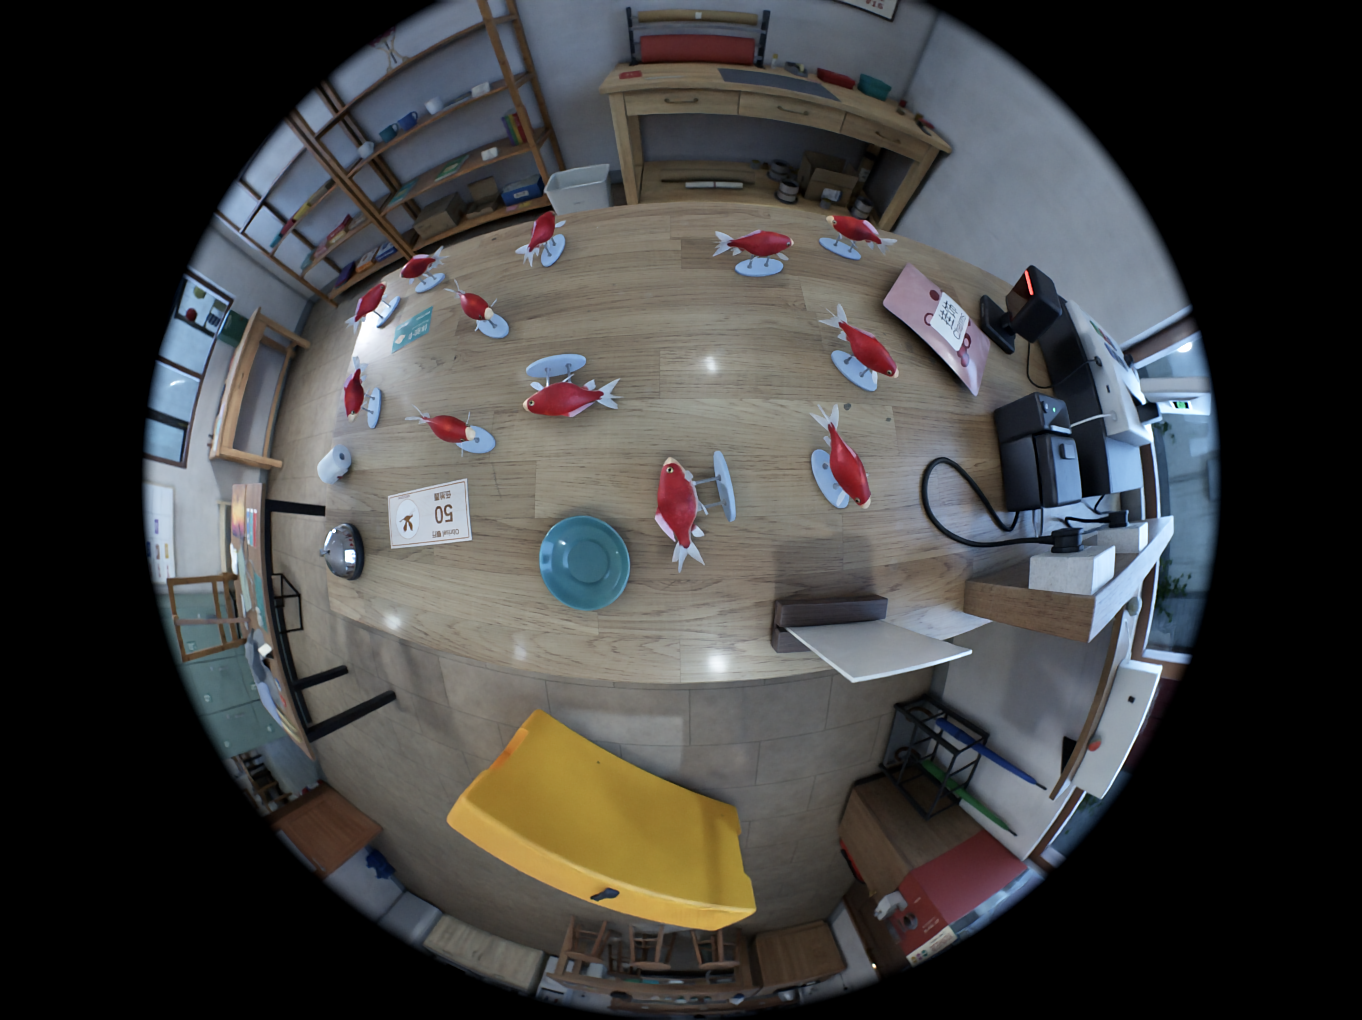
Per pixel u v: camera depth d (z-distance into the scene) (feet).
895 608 0.995
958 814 1.681
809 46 1.471
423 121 1.715
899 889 1.037
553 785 2.277
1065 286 1.260
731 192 4.183
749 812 3.400
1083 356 0.792
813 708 3.676
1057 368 1.032
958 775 2.213
